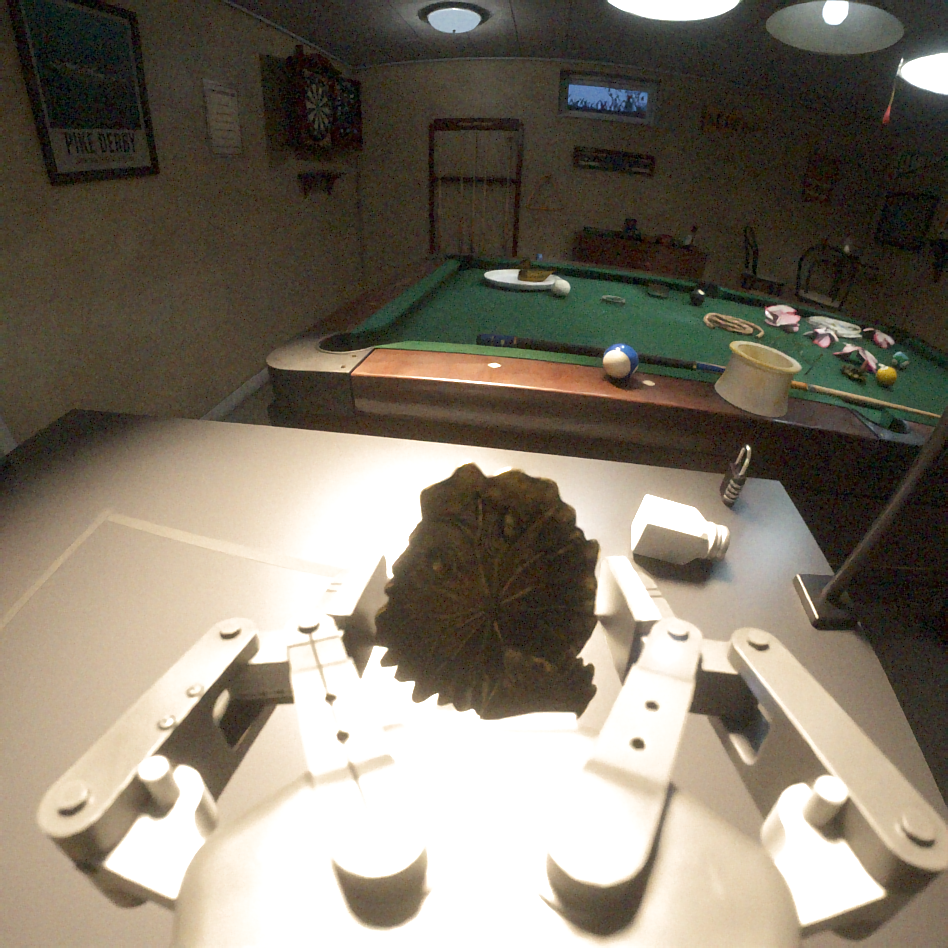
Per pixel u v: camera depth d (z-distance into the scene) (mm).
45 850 154
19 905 126
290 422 713
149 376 1557
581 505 473
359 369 638
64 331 1106
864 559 296
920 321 2110
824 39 646
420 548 121
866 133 2141
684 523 381
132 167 1186
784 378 531
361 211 3326
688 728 263
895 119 1869
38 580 331
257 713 83
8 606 298
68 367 1149
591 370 656
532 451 675
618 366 597
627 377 613
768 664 71
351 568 128
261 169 1976
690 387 626
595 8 1541
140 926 138
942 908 128
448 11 1637
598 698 289
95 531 400
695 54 1895
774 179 2568
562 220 3146
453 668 131
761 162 2520
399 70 2574
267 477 500
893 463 540
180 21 1124
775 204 2680
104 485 471
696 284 1544
